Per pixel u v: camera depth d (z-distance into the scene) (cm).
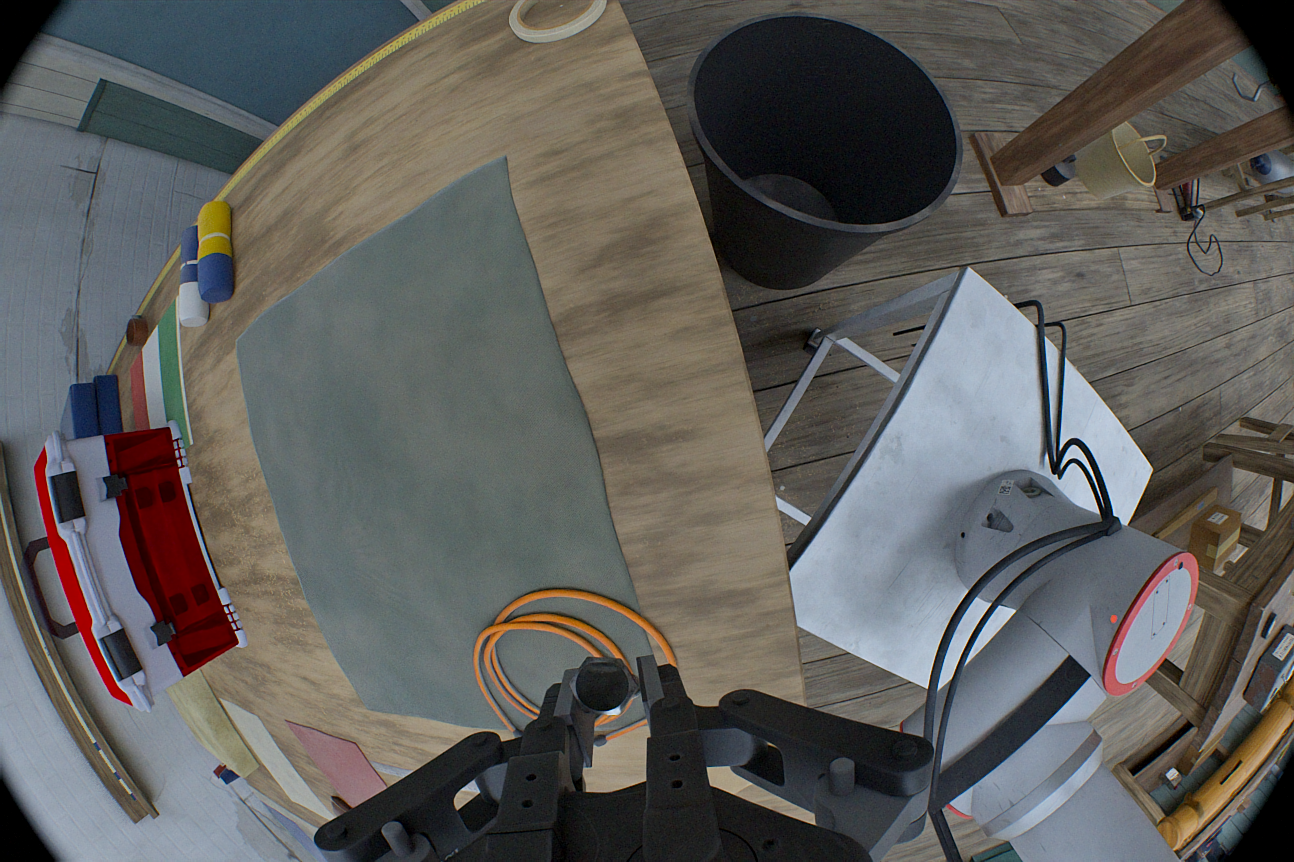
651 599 33.2
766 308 101.6
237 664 52.0
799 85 58.8
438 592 36.7
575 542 33.4
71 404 37.6
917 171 53.3
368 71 31.2
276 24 66.4
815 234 52.9
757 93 61.6
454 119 30.5
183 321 35.8
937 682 19.3
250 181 36.2
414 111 31.0
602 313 30.8
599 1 25.5
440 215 31.6
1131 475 28.4
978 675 21.5
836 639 37.3
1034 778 12.9
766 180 95.6
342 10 78.0
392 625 39.0
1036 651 18.2
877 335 97.4
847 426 101.9
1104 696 13.4
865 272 95.7
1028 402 30.9
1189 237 57.8
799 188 94.5
